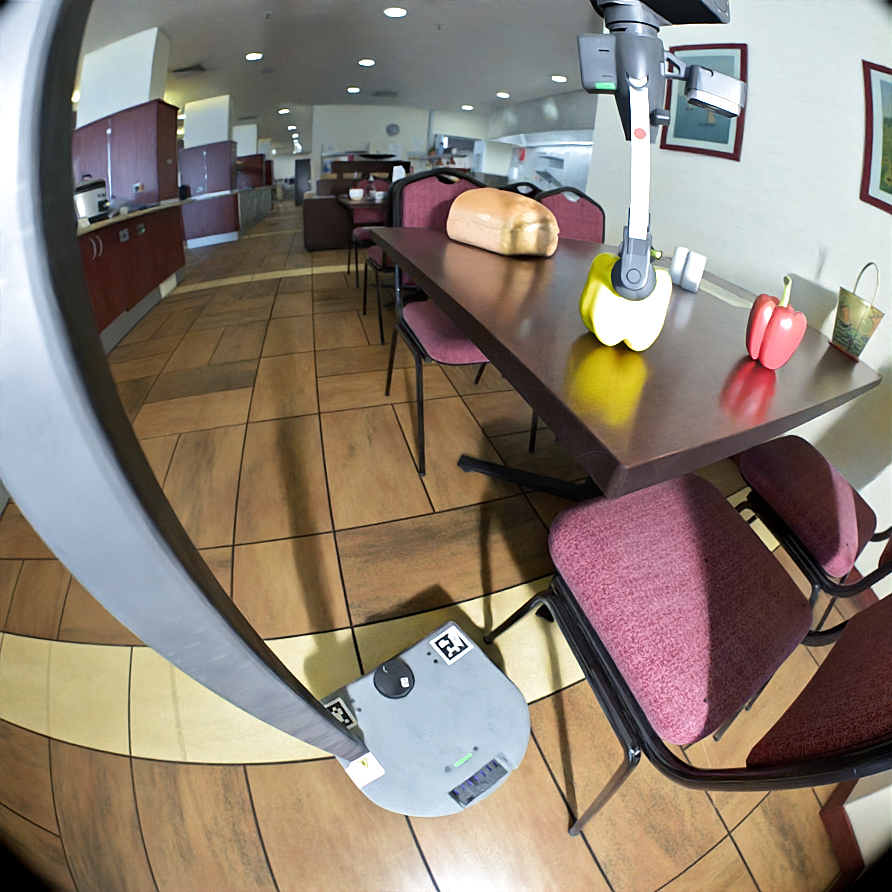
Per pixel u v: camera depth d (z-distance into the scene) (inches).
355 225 165.83
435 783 16.65
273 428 54.47
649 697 12.72
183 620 4.05
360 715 20.19
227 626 4.80
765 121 31.73
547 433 58.73
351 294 109.72
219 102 155.52
